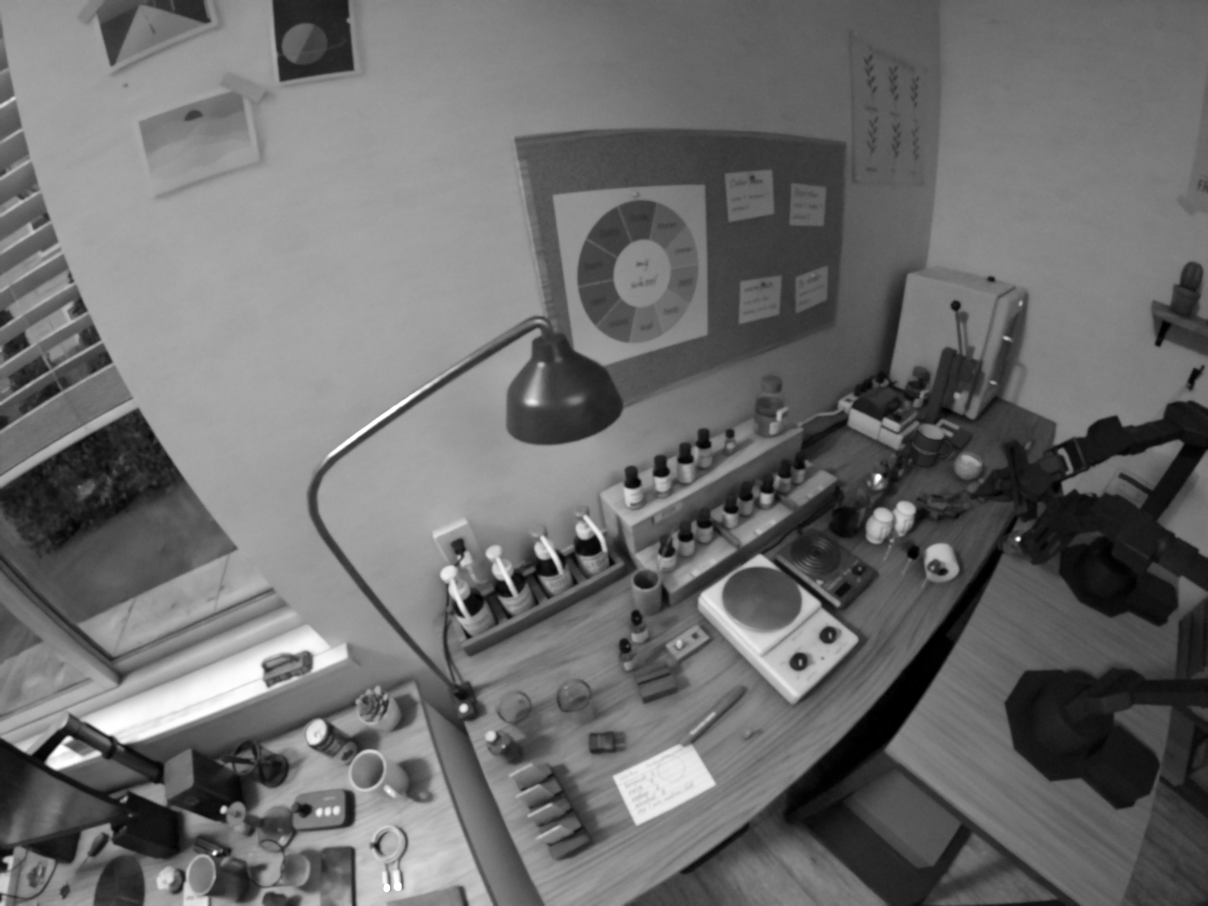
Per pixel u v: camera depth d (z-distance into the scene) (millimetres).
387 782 567
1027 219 885
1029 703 449
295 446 527
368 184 434
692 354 837
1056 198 776
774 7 555
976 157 931
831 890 756
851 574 720
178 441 423
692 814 453
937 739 468
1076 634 512
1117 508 339
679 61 544
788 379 1074
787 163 737
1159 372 672
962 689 519
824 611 649
